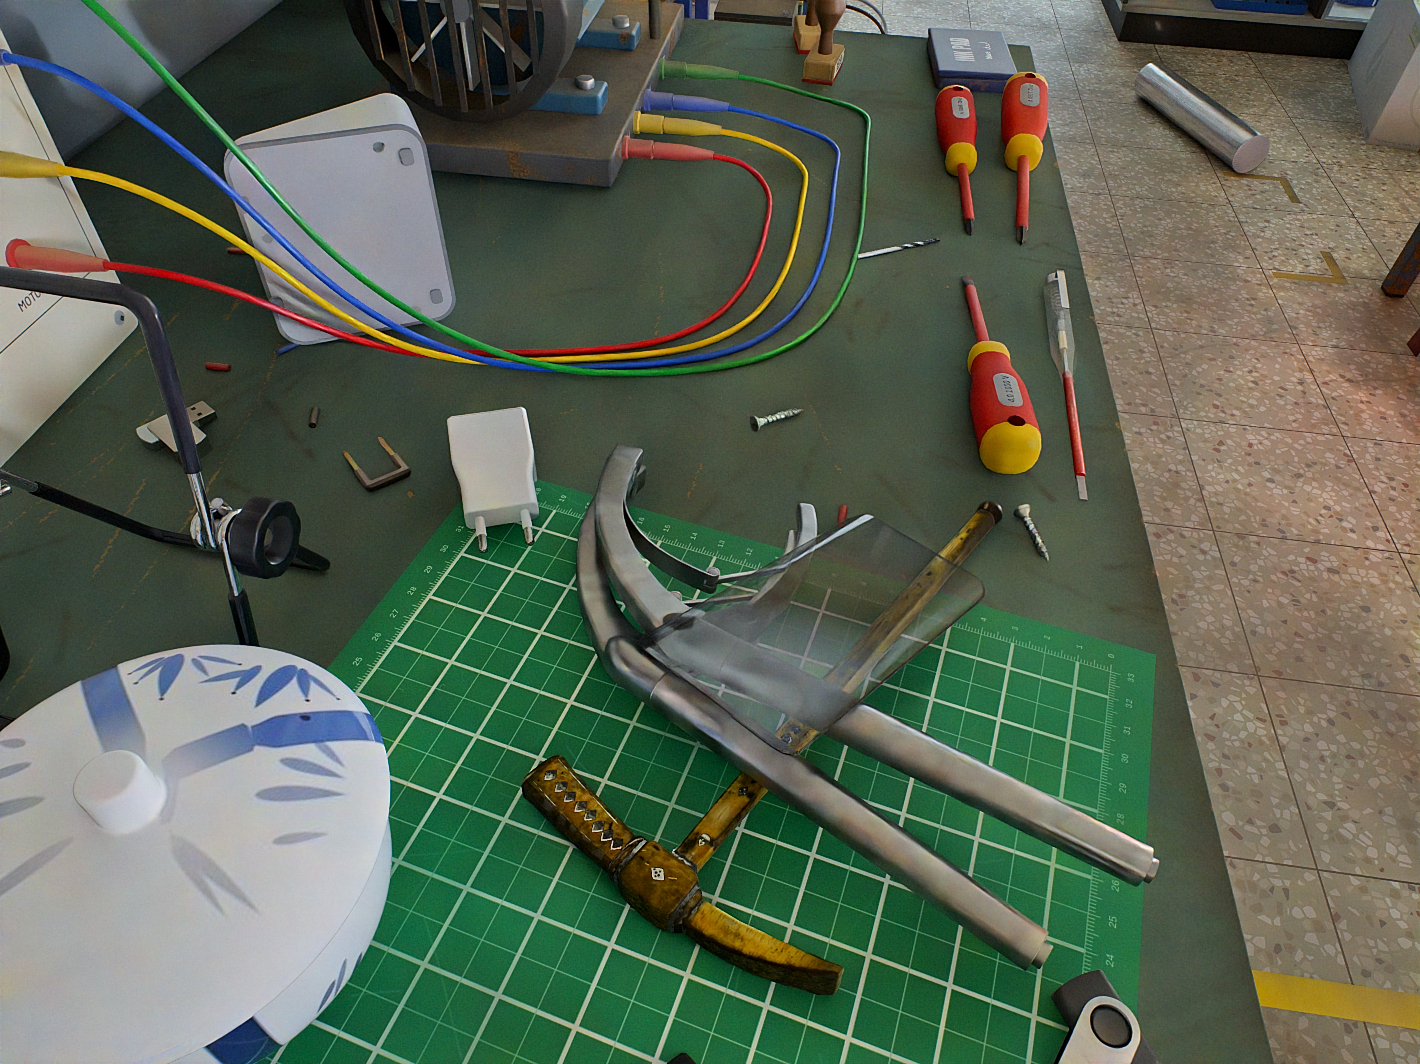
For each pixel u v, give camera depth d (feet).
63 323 1.542
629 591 1.152
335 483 1.454
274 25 2.733
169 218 1.979
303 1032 0.919
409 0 1.929
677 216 2.045
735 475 1.492
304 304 1.632
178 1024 0.693
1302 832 4.096
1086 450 1.557
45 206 1.478
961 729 1.173
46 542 1.355
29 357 1.483
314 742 0.837
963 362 1.713
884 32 3.256
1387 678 4.670
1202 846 1.088
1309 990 3.645
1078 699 1.208
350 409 1.575
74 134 2.158
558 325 1.756
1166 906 1.039
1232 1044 0.945
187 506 1.412
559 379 1.646
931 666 1.237
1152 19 10.333
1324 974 3.690
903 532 1.417
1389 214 7.953
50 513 1.394
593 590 1.223
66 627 1.254
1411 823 4.140
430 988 0.949
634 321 1.772
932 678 1.224
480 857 1.044
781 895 1.024
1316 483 5.632
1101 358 1.734
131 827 0.759
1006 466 1.460
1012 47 2.780
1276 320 6.811
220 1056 0.758
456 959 0.969
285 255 1.568
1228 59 10.257
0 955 0.703
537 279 1.860
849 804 1.001
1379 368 6.446
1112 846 0.958
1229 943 1.014
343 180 1.526
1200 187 8.190
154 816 0.769
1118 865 0.955
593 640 1.175
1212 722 4.466
